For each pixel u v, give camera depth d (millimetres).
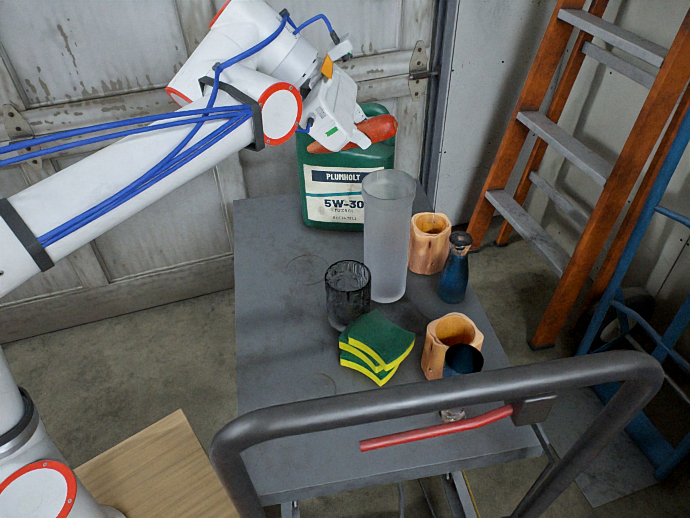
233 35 686
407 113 1591
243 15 686
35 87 1232
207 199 1580
